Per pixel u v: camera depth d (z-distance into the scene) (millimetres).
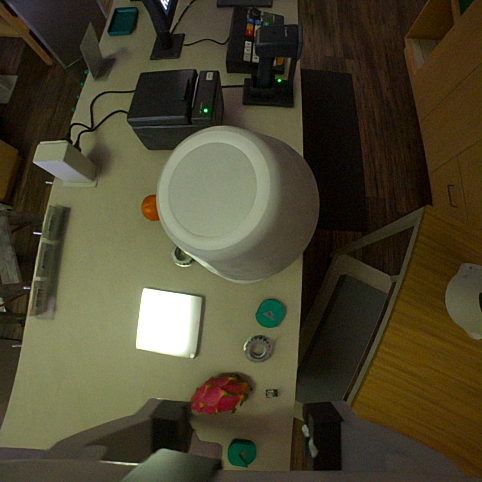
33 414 511
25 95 1862
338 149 1622
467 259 559
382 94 1731
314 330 1259
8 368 1005
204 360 533
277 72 675
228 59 645
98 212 615
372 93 1734
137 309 561
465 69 1166
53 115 1798
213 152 238
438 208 1380
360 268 1318
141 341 529
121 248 593
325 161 1606
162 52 719
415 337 526
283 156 250
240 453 474
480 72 1084
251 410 505
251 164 227
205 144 241
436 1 1479
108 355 539
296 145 636
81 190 631
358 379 542
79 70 1661
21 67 1935
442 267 558
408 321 535
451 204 1223
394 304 555
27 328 555
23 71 1924
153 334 532
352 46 1847
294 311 550
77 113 689
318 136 1646
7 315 1188
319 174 1586
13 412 513
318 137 1644
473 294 474
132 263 584
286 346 534
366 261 1472
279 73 678
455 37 1237
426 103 1476
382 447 52
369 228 1514
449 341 519
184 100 506
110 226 606
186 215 243
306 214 278
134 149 650
